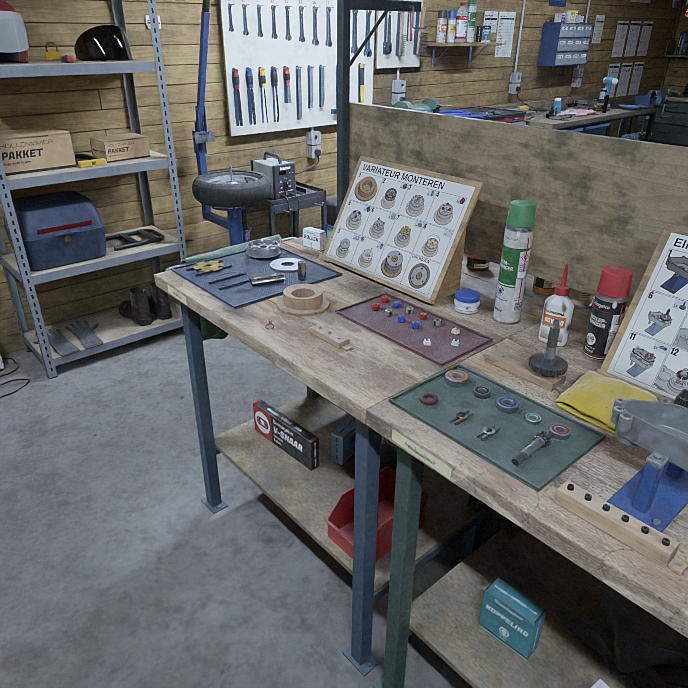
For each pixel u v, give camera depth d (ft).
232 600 5.788
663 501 2.923
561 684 4.173
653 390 3.747
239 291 5.222
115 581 5.976
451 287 5.175
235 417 8.494
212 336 6.380
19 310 9.902
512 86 16.273
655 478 2.743
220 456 7.723
